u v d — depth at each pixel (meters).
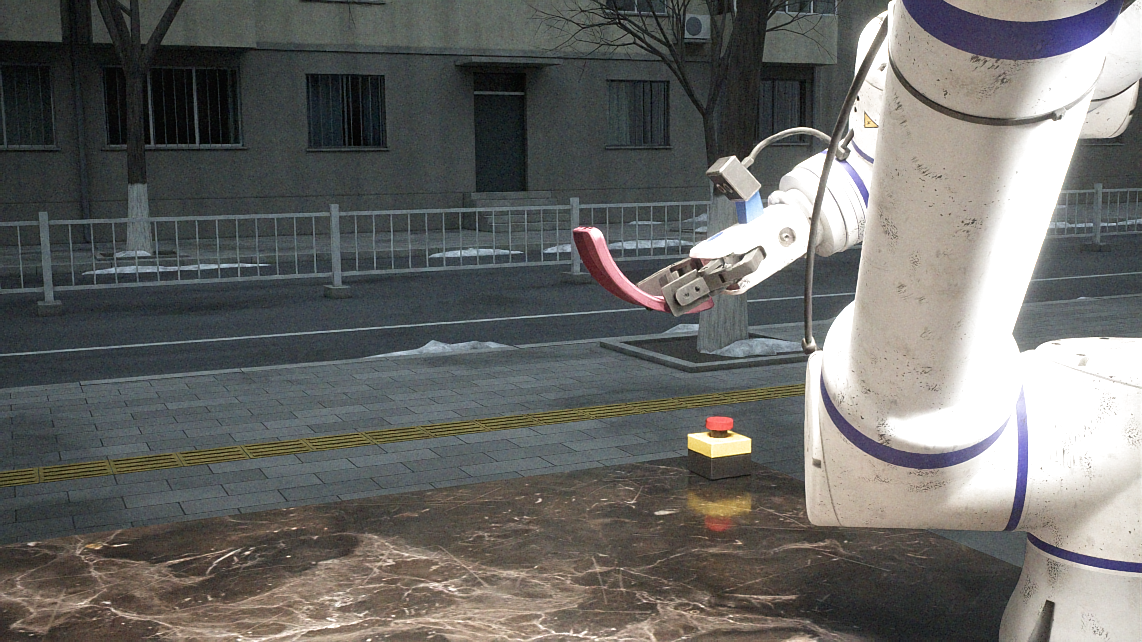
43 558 1.402
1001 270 0.773
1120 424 0.978
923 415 0.921
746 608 1.216
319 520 1.538
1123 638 0.990
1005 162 0.683
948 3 0.611
